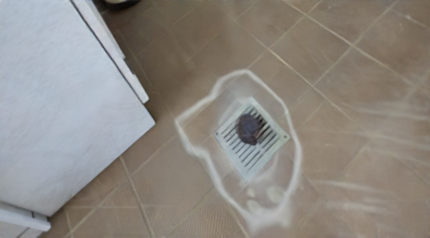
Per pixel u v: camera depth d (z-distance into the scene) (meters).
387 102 0.485
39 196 0.472
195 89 0.608
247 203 0.448
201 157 0.513
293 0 0.691
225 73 0.613
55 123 0.411
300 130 0.495
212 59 0.646
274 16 0.676
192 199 0.473
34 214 0.490
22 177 0.426
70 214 0.514
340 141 0.467
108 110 0.469
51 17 0.325
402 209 0.392
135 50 0.733
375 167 0.431
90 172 0.527
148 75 0.669
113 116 0.485
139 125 0.548
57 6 0.323
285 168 0.464
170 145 0.544
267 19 0.676
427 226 0.375
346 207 0.410
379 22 0.587
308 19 0.642
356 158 0.447
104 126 0.484
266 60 0.604
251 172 0.474
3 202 0.428
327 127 0.486
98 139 0.492
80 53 0.376
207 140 0.530
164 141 0.552
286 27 0.646
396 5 0.601
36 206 0.480
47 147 0.426
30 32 0.319
